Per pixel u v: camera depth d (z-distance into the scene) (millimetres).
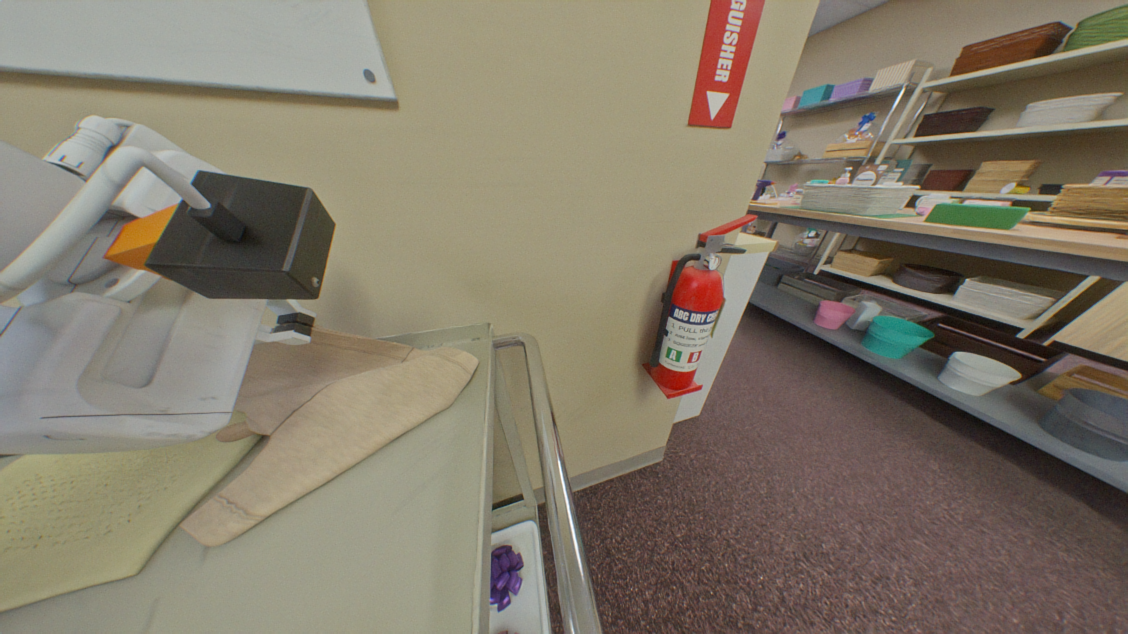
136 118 233
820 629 656
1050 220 1011
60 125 223
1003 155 2017
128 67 212
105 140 140
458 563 175
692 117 380
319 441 233
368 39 243
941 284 2225
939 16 2196
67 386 107
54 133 224
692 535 826
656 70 337
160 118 237
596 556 778
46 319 110
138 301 134
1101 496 936
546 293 466
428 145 306
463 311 434
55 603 158
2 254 98
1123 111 1613
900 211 1486
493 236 384
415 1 247
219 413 156
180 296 150
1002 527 851
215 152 258
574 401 666
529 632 568
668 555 782
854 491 945
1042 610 687
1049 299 1757
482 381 330
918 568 760
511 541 709
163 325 142
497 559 635
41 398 102
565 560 156
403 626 151
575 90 321
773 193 3622
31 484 214
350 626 151
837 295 1780
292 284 134
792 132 3408
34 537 183
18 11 187
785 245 3721
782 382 1446
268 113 255
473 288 418
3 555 174
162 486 213
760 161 458
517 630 570
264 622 152
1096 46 1476
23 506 200
